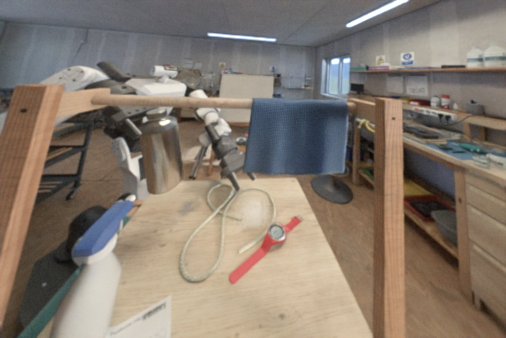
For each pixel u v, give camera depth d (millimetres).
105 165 1678
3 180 175
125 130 361
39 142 189
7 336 605
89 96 253
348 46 2877
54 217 1082
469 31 1311
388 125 247
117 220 271
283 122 291
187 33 3470
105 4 2096
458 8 1398
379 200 240
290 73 4000
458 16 1392
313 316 281
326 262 365
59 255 754
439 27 1522
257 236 414
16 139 181
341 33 2814
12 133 181
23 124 183
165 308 280
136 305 282
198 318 271
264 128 286
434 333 670
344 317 282
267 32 3023
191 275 324
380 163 246
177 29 3176
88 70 393
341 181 1619
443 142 1054
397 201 236
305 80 4048
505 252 685
